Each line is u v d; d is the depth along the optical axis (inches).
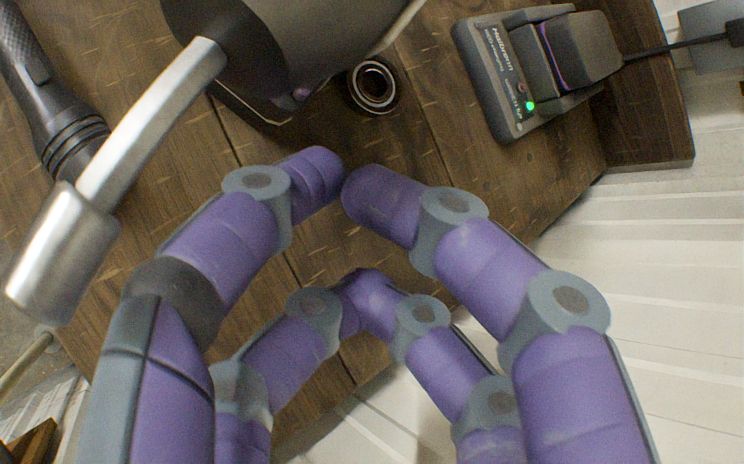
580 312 2.91
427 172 13.13
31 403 25.85
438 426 10.85
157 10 8.44
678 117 15.38
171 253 3.01
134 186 8.43
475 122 14.36
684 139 15.61
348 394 11.53
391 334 5.19
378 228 4.43
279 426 10.34
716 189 14.42
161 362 2.15
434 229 3.93
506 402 4.07
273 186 3.99
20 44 5.72
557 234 17.54
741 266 9.77
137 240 8.49
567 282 3.23
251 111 8.94
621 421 2.09
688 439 5.72
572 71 12.80
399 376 14.06
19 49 5.71
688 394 7.31
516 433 3.74
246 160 9.98
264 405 3.85
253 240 3.53
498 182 14.99
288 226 4.28
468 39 13.05
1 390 17.31
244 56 2.09
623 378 2.41
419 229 4.13
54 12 6.92
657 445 6.07
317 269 11.06
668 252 12.41
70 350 7.46
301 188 4.30
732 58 11.38
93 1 7.46
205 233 3.21
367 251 11.92
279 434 10.33
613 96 17.85
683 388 7.56
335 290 5.37
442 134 13.47
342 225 11.48
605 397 2.23
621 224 16.84
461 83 14.01
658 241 12.84
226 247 3.24
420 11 13.04
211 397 2.39
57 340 31.68
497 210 14.95
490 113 14.04
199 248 3.07
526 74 14.07
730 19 10.60
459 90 13.95
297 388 4.44
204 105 9.31
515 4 16.19
